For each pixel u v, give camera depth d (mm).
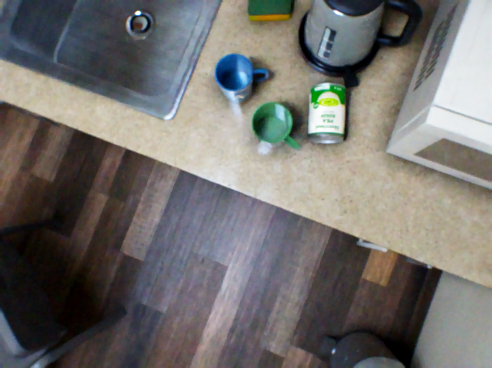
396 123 868
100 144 1910
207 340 1770
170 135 939
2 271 1159
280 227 1795
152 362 1781
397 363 1354
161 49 1145
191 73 947
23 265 1315
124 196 1873
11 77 990
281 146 913
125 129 950
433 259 858
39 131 1945
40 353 1342
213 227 1821
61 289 1852
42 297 1301
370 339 1587
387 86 906
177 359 1773
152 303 1809
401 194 878
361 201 884
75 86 970
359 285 1739
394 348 1699
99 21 1171
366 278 1739
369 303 1727
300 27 916
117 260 1844
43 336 1180
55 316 1842
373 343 1533
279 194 902
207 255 1810
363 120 903
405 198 877
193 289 1799
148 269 1827
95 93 963
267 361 1739
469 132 619
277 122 912
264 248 1791
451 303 1443
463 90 624
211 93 941
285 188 902
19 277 1221
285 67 932
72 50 1169
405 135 735
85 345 1815
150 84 1136
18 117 1962
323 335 1730
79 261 1859
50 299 1852
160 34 1150
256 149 917
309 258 1769
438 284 1607
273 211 1805
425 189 875
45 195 1907
